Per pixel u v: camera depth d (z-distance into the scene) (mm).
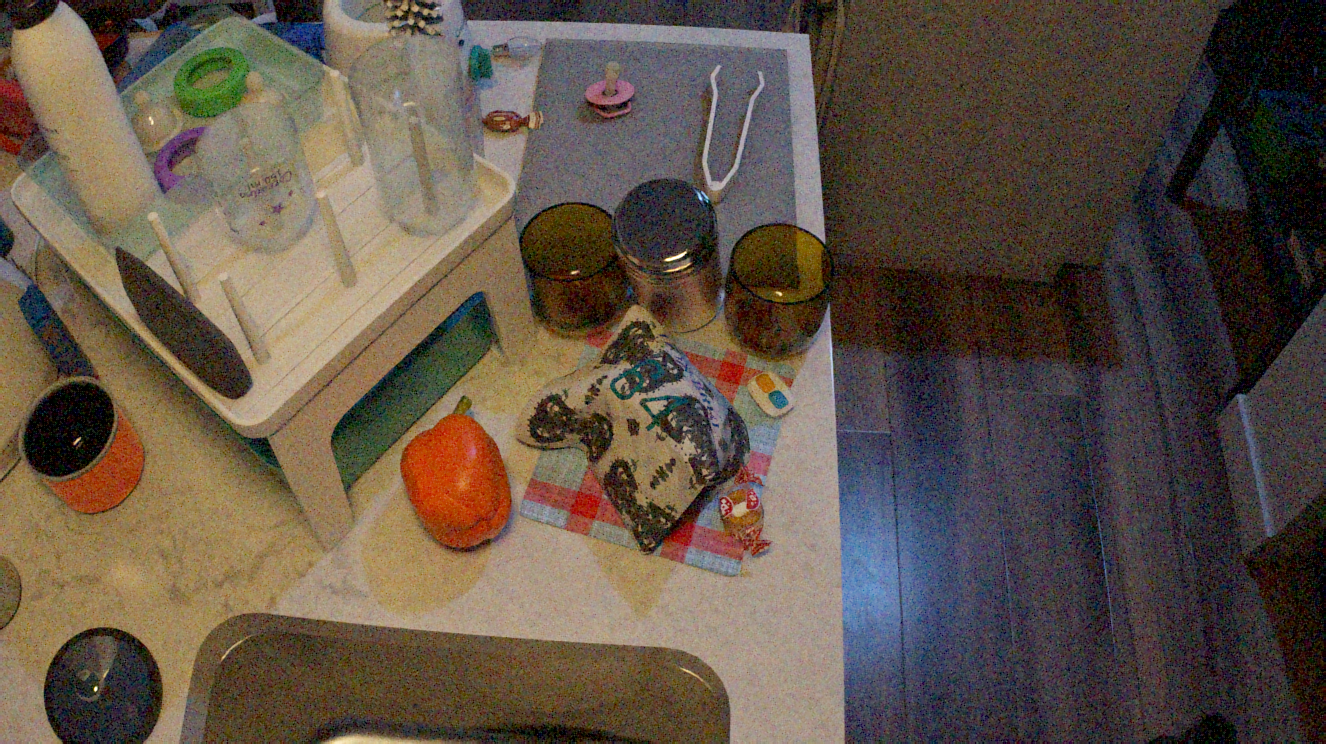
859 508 1751
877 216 1917
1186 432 1834
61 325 719
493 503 679
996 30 1519
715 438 696
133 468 728
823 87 1673
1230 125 1889
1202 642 1600
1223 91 1874
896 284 2015
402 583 706
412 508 738
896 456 1807
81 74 526
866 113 1700
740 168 914
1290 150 1719
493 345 816
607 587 708
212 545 717
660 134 939
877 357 1921
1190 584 1662
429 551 720
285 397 578
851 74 1631
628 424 706
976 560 1697
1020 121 1674
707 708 736
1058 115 1650
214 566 708
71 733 623
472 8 2475
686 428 678
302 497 650
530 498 742
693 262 696
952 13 1506
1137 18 1454
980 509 1750
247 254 657
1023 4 1472
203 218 675
